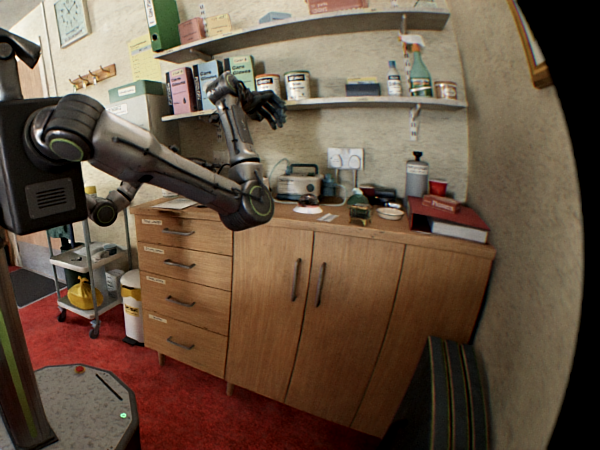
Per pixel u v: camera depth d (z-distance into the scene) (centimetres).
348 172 95.9
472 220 42.5
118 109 147.4
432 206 55.9
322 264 76.1
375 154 85.0
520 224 22.4
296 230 82.0
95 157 57.7
